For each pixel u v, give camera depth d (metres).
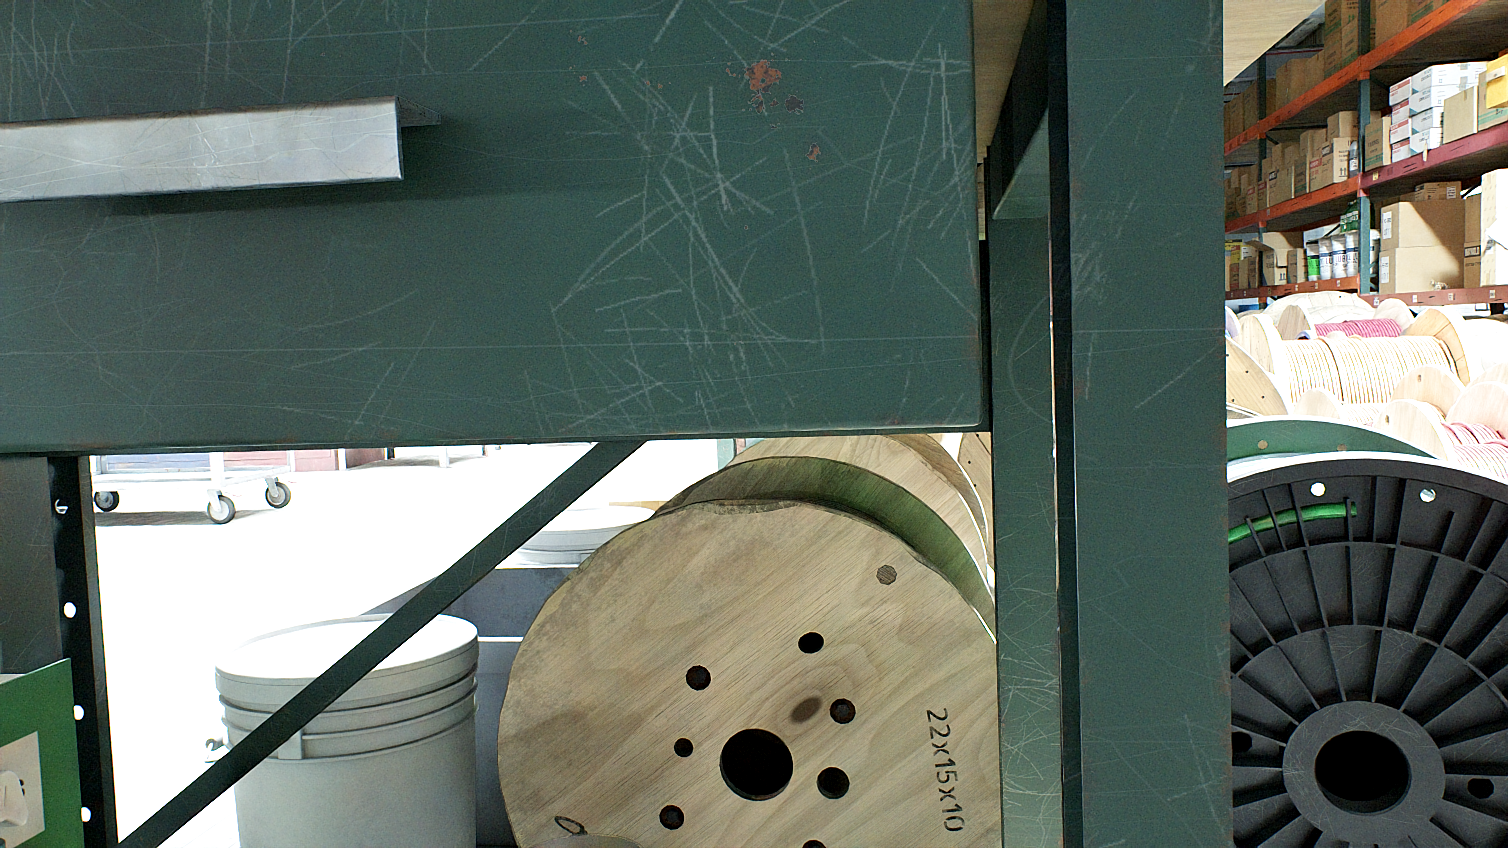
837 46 0.329
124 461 7.470
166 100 0.359
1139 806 0.342
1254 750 1.172
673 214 0.339
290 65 0.353
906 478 2.107
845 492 1.613
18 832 0.878
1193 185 0.327
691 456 7.278
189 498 6.173
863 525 1.215
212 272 0.361
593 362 0.346
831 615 1.226
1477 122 7.821
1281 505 1.148
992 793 1.218
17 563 0.991
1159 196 0.329
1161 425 0.333
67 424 0.372
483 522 4.928
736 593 1.238
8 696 0.872
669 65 0.336
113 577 4.032
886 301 0.332
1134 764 0.341
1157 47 0.326
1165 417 0.333
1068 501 0.394
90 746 1.194
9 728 0.872
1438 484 1.090
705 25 0.334
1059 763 0.853
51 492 1.180
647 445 8.155
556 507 1.049
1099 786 0.343
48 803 0.907
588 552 2.292
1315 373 3.873
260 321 0.360
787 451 2.142
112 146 0.330
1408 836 1.126
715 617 1.243
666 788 1.263
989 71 0.585
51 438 0.373
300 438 0.361
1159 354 0.332
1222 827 0.339
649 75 0.337
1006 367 0.838
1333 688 1.148
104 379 0.369
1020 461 0.841
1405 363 3.846
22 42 0.365
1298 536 1.146
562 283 0.345
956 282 0.329
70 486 1.176
